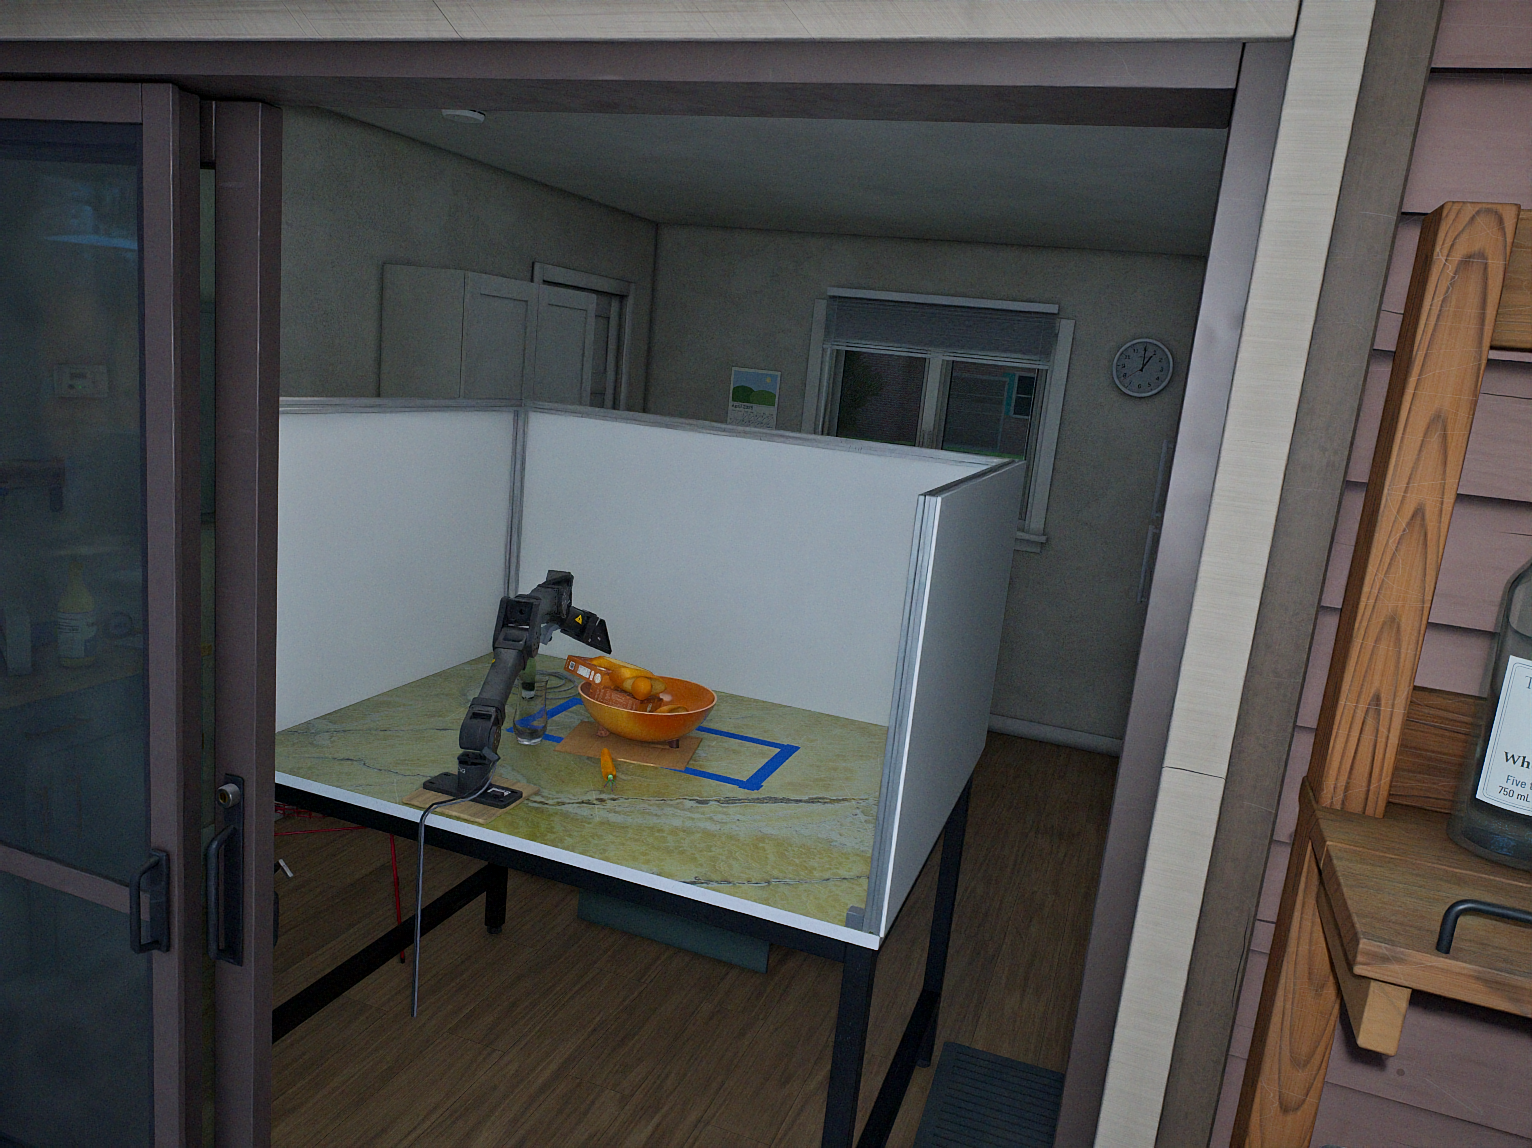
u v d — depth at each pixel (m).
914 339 5.477
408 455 2.636
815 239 5.632
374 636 2.625
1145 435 5.221
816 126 3.101
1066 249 5.218
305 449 2.316
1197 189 3.457
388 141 3.888
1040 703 5.590
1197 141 2.820
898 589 2.755
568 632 2.726
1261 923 0.940
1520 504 0.837
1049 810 4.704
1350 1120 0.945
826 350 5.702
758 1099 2.685
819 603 2.834
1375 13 0.803
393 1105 2.538
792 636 2.874
